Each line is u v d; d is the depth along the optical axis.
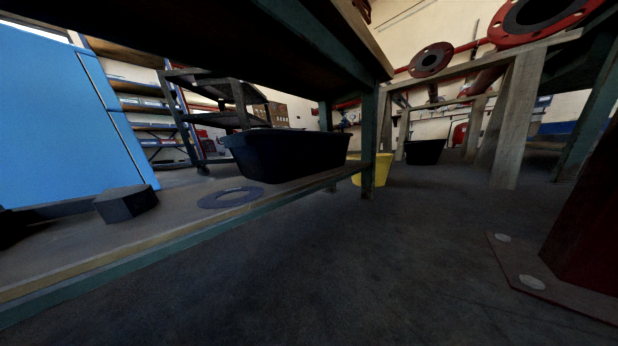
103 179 0.633
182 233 0.123
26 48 0.485
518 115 0.530
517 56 0.540
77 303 0.211
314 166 0.301
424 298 0.189
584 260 0.177
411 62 0.674
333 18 0.203
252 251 0.296
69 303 0.211
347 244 0.299
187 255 0.296
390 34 2.823
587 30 0.537
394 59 2.901
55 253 0.097
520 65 0.528
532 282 0.188
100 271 0.092
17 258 0.094
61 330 0.178
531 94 0.512
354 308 0.182
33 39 0.494
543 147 0.656
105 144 0.633
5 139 0.464
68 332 0.176
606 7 0.476
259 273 0.242
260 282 0.226
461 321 0.163
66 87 0.549
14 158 0.477
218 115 1.052
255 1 0.139
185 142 1.126
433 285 0.205
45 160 0.521
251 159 0.238
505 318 0.163
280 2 0.157
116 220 0.135
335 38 0.236
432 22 2.428
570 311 0.166
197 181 1.057
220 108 1.618
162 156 2.053
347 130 4.044
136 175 0.718
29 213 0.131
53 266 0.085
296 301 0.195
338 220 0.395
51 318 0.193
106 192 0.159
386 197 0.536
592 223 0.167
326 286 0.213
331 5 0.184
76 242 0.108
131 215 0.140
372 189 0.503
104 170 0.634
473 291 0.194
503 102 0.659
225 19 0.194
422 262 0.244
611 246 0.162
